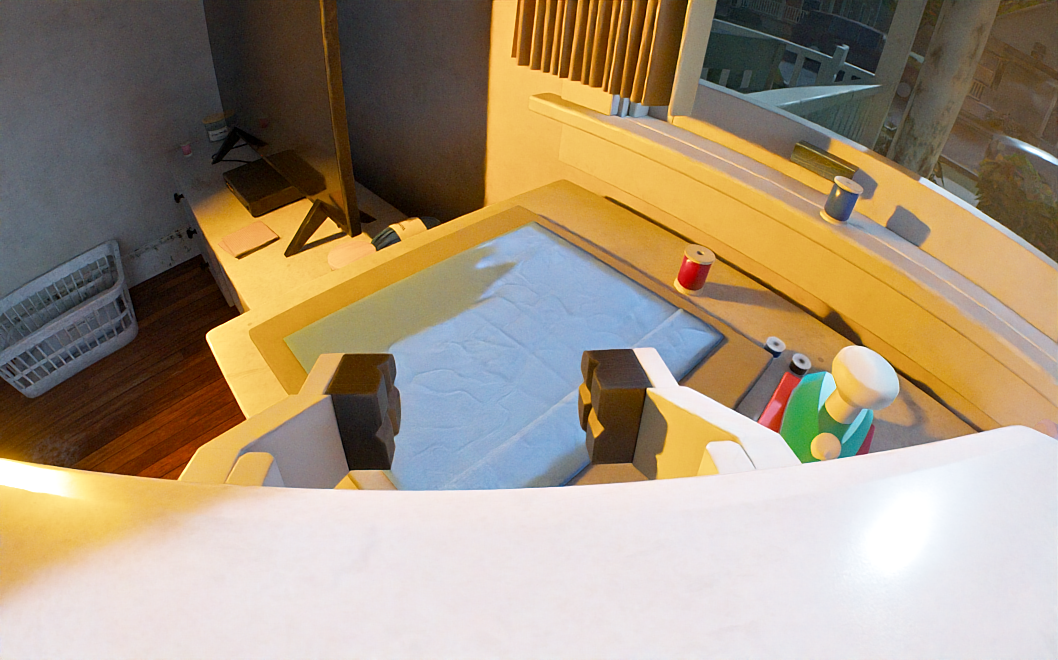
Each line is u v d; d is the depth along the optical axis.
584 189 0.639
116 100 1.160
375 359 0.089
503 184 0.842
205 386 1.255
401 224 0.854
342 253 0.768
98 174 1.245
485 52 0.709
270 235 0.940
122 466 1.025
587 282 0.463
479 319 0.414
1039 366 0.308
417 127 0.950
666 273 0.511
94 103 1.105
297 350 0.372
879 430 0.371
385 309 0.415
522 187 0.809
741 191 0.485
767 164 0.532
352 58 1.008
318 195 0.878
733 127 0.541
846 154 0.453
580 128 0.603
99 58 1.034
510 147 0.782
